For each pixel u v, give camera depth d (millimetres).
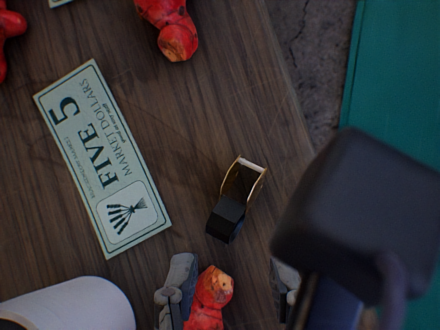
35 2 414
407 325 425
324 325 89
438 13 420
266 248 354
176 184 376
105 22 395
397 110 428
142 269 384
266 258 354
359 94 437
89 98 397
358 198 78
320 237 76
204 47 370
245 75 360
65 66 406
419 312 422
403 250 76
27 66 417
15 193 420
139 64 386
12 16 400
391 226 77
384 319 67
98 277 393
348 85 1215
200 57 371
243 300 359
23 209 417
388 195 80
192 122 373
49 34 411
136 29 387
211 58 368
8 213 421
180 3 348
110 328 348
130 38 389
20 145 419
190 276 213
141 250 385
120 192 389
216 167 366
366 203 78
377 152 83
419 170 83
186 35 349
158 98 381
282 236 85
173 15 346
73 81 400
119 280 390
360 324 335
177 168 376
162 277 379
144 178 383
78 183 402
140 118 386
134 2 350
